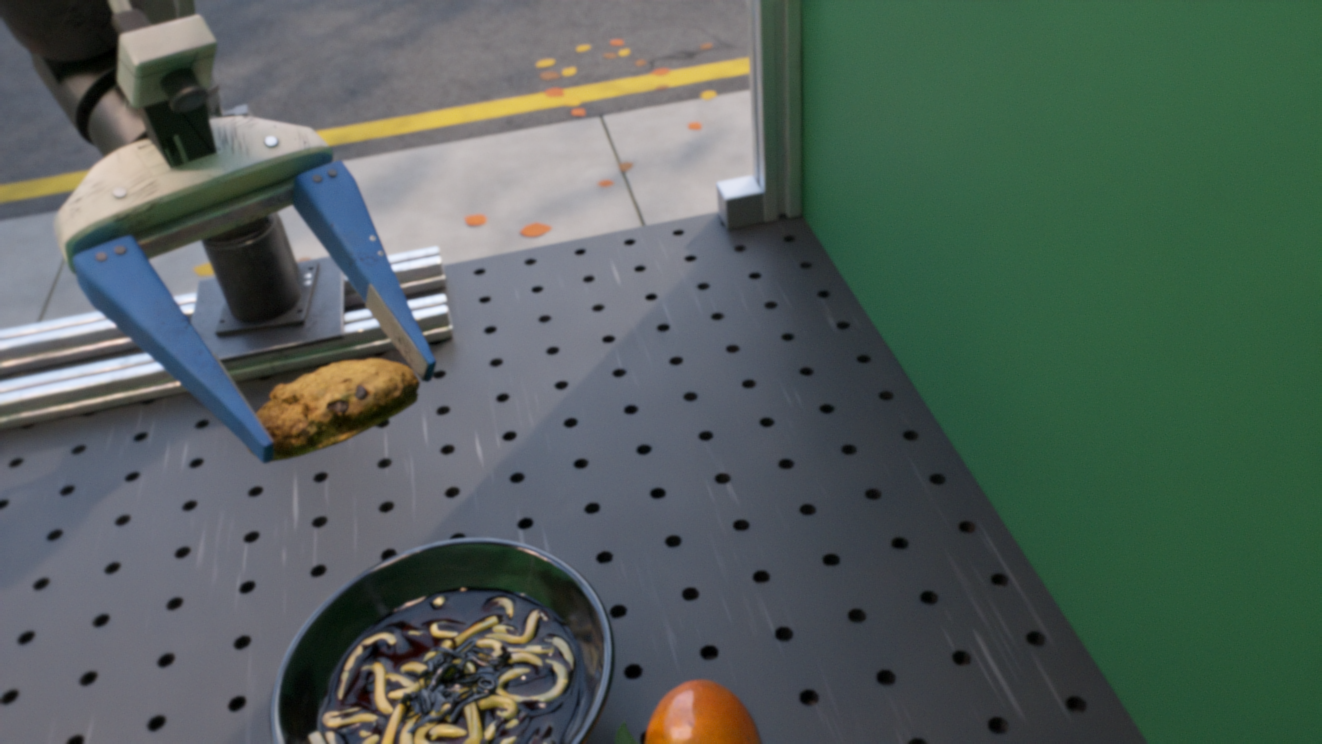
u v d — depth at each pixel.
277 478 0.873
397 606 0.695
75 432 0.939
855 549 0.768
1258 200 0.450
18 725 0.711
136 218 0.489
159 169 0.497
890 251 0.884
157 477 0.886
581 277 1.060
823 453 0.845
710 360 0.944
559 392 0.928
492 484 0.848
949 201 0.751
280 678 0.631
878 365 0.921
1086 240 0.587
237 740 0.688
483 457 0.873
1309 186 0.420
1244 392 0.484
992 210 0.690
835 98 0.938
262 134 0.526
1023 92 0.620
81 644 0.758
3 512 0.869
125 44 0.450
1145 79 0.507
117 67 0.509
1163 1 0.483
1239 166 0.457
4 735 0.705
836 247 1.023
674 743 0.585
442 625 0.680
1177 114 0.489
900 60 0.783
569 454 0.867
